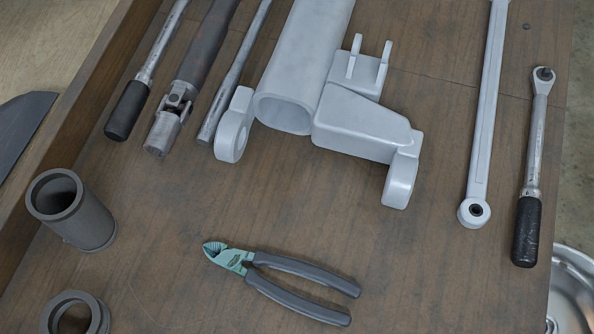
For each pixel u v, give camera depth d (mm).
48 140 638
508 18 809
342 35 726
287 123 718
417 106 739
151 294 625
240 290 626
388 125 640
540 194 653
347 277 633
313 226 661
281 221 664
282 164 700
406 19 809
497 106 738
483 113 715
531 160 679
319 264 640
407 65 770
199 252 647
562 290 1178
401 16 811
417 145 630
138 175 694
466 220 645
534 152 683
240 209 672
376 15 813
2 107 828
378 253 646
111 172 696
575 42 1892
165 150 680
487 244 650
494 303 618
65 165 680
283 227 661
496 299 620
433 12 815
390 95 747
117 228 658
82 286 629
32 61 912
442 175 692
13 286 630
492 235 655
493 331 604
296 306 602
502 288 626
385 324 608
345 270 636
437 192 681
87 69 684
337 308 616
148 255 646
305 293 624
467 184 676
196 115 734
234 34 797
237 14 815
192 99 730
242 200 677
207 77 763
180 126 703
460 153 706
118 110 698
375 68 685
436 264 639
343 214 668
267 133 721
